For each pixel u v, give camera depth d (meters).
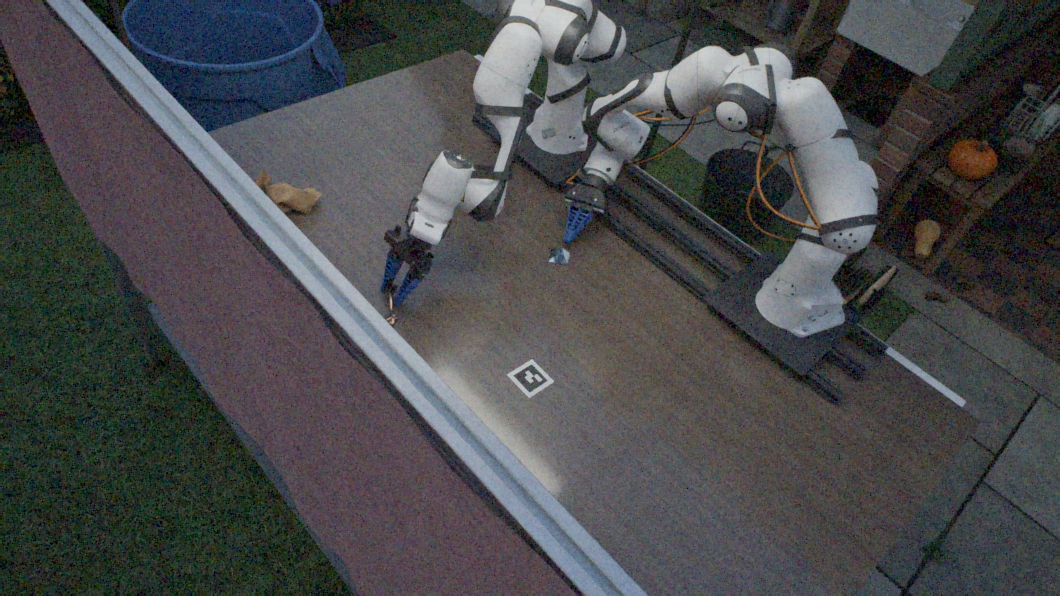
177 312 1.355
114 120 0.995
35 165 2.835
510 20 1.451
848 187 1.394
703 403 1.555
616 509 1.358
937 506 2.342
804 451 1.507
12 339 2.288
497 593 0.679
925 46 3.362
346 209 1.813
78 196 1.594
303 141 1.973
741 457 1.475
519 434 1.440
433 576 0.800
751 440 1.507
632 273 1.799
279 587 1.894
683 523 1.358
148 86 0.910
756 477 1.448
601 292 1.739
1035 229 3.466
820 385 1.604
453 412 0.647
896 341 2.830
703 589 1.277
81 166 1.415
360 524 0.950
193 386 2.265
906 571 2.171
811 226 1.425
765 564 1.325
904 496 1.465
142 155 0.934
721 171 3.166
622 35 1.778
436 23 4.035
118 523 1.948
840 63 3.726
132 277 1.527
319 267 0.741
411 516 0.771
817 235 1.552
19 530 1.899
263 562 1.932
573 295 1.719
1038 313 3.048
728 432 1.513
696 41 4.322
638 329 1.674
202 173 0.815
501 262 1.761
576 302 1.705
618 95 1.620
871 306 2.933
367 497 0.865
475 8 4.218
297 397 0.907
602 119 1.683
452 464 0.639
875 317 2.907
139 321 2.122
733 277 1.786
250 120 2.003
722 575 1.299
